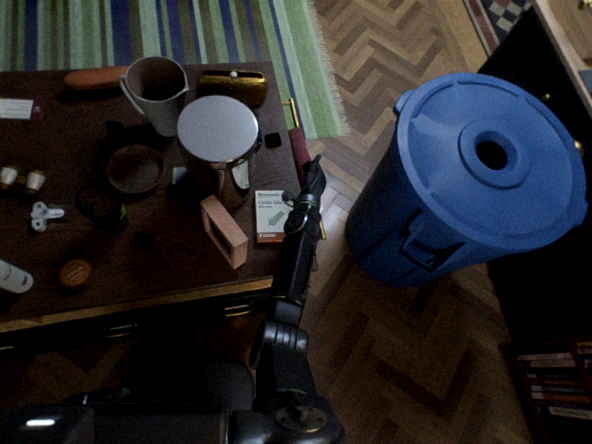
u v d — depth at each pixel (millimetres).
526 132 1383
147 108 938
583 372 1527
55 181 997
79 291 915
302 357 622
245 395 1489
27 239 936
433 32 2720
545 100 1581
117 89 1109
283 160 1129
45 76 1097
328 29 2564
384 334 1914
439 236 1303
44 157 1014
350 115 2346
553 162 1355
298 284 798
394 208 1411
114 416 341
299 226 865
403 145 1272
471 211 1227
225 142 817
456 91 1396
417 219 1283
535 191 1297
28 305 886
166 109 947
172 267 965
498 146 1672
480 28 2817
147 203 1017
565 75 1520
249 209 1058
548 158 1358
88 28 2249
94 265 941
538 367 1785
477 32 2796
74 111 1074
